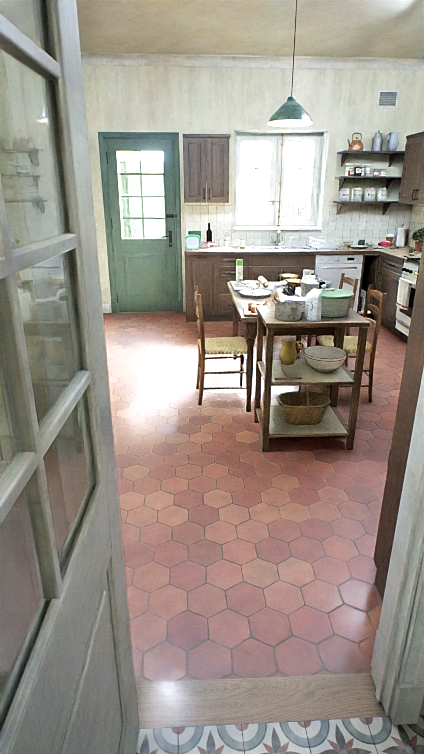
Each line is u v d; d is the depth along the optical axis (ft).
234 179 20.524
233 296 12.958
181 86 18.532
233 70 18.421
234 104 18.847
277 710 5.051
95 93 18.476
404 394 5.645
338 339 10.663
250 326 11.031
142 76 18.346
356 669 5.488
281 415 10.831
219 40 16.238
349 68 18.559
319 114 19.124
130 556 7.177
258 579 6.759
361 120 19.278
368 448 10.229
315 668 5.498
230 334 18.394
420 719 4.969
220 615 6.182
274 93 18.775
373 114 19.219
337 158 19.754
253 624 6.055
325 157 19.840
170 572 6.878
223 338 12.757
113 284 21.167
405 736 4.813
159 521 7.942
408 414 5.548
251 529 7.760
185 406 12.205
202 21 14.435
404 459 5.672
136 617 6.149
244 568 6.955
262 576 6.812
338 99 18.961
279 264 19.288
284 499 8.521
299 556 7.188
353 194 19.800
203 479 9.107
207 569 6.935
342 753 4.665
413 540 4.318
